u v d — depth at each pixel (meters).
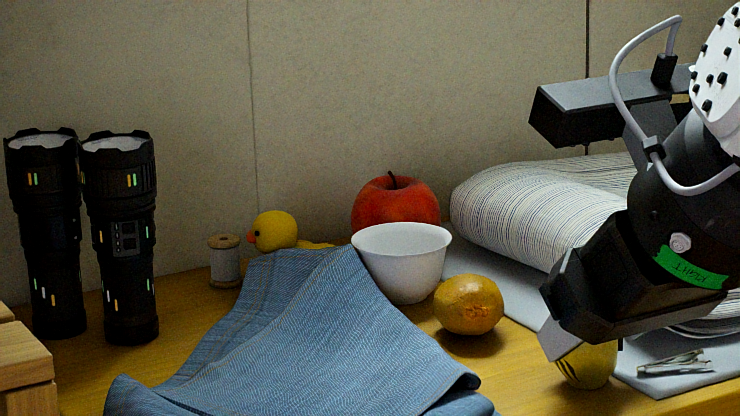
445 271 1.189
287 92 1.233
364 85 1.266
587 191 1.150
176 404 0.945
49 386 0.811
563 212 1.127
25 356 0.807
